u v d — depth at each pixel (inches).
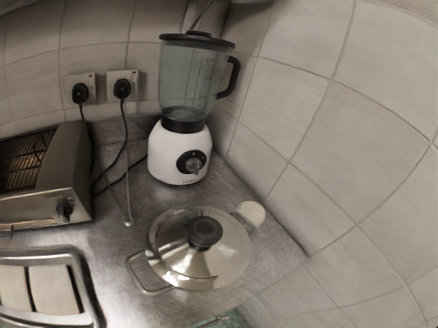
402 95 5.36
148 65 16.96
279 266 11.68
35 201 7.24
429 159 4.52
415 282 3.50
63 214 8.18
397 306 3.73
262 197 17.78
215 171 20.22
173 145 14.36
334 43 7.88
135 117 20.04
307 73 10.64
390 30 4.01
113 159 18.34
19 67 7.97
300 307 13.44
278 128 14.43
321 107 10.54
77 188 9.47
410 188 5.75
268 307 18.91
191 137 14.55
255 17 12.58
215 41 9.11
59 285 5.90
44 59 9.65
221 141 22.68
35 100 11.82
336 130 9.96
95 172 16.07
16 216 6.63
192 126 14.25
